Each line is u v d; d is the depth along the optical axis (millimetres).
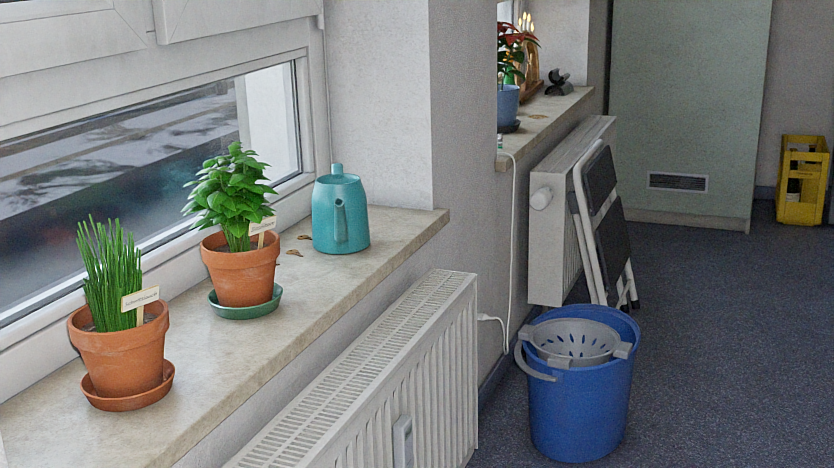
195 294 1402
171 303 1370
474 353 1734
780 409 2204
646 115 3433
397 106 1747
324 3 1737
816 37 3602
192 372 1150
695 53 3289
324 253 1566
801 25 3609
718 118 3331
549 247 2420
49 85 1104
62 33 1086
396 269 1641
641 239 3431
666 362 2460
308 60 1720
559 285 2445
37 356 1131
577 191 2336
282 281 1444
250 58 1521
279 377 1267
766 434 2098
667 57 3333
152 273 1332
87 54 1129
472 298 1672
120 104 1237
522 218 2477
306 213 1767
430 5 1665
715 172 3400
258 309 1298
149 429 1019
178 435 1005
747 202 3389
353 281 1435
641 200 3550
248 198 1271
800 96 3697
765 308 2784
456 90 1851
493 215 2204
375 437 1291
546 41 3142
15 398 1097
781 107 3740
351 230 1547
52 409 1068
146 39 1233
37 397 1098
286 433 1160
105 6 1151
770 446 2050
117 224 1050
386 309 1615
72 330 1030
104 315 1051
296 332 1257
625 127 3481
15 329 1103
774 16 3638
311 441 1143
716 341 2574
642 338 2608
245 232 1296
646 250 3313
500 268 2315
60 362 1170
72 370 1165
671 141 3428
